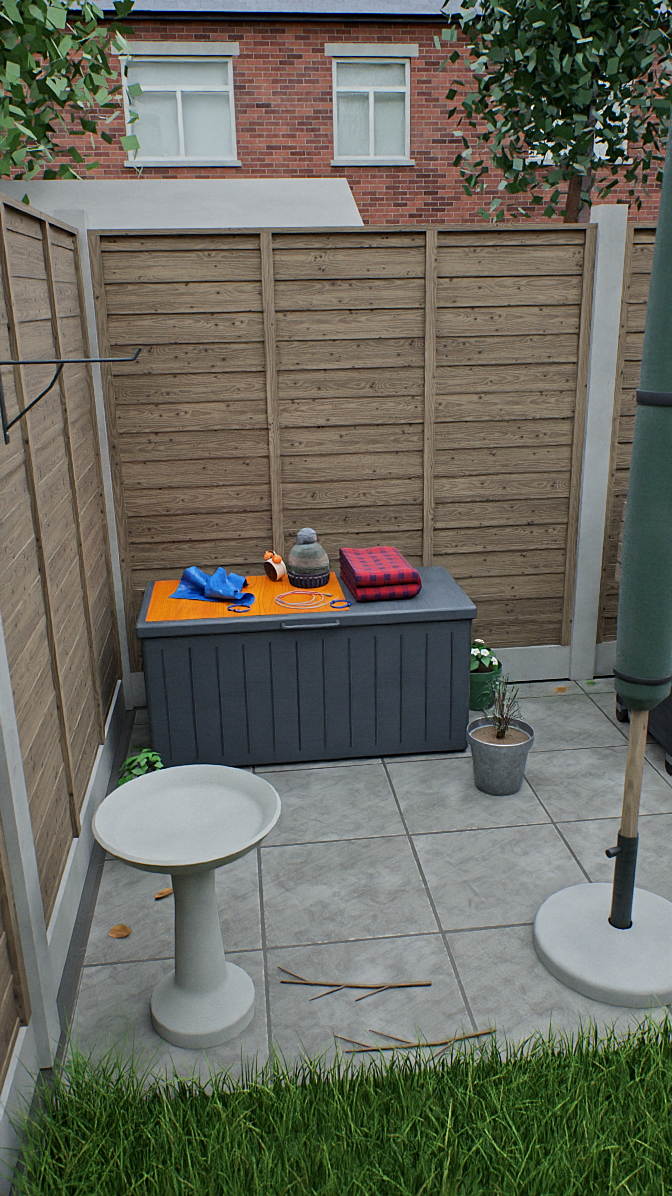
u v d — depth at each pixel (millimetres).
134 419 3388
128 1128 1712
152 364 3336
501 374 3497
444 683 3194
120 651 3614
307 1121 1787
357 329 3384
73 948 2356
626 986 2107
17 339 2139
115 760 3318
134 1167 1723
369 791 3053
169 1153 1720
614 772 3143
